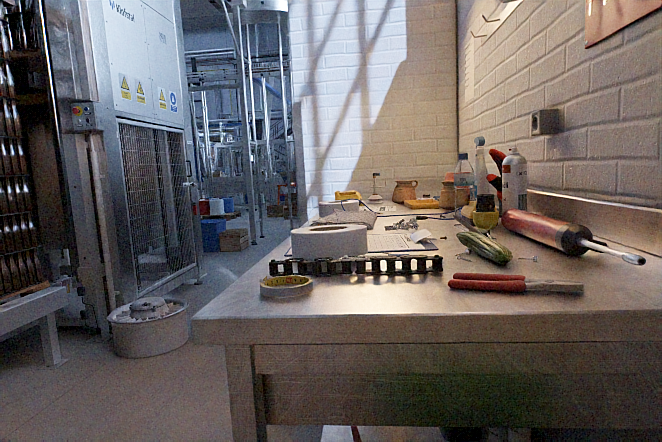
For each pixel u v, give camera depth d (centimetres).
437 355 56.5
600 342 54.1
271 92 1434.3
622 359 54.1
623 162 87.6
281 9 612.0
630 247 82.0
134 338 256.0
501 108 168.7
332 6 252.1
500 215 110.4
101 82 277.2
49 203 423.4
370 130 259.9
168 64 370.6
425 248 90.0
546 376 59.4
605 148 94.2
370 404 62.6
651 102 78.1
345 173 265.1
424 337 52.2
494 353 55.7
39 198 411.1
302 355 58.5
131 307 271.6
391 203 203.2
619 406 59.0
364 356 57.6
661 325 49.2
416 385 61.5
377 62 253.9
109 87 285.5
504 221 105.9
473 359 56.1
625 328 49.6
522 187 118.5
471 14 212.0
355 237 80.9
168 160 385.3
